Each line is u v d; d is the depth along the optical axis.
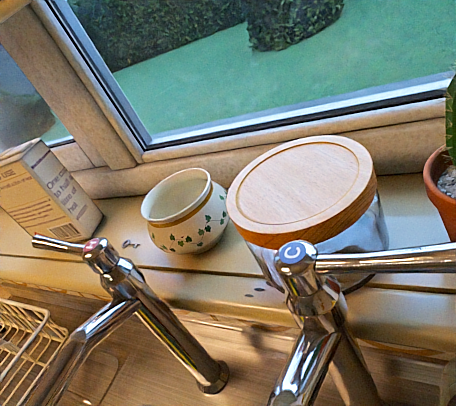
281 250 0.222
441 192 0.249
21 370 0.648
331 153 0.313
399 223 0.340
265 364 0.454
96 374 0.568
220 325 0.477
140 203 0.599
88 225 0.572
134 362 0.546
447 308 0.263
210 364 0.442
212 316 0.481
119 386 0.524
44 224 0.564
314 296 0.223
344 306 0.235
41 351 0.668
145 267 0.467
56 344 0.665
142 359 0.544
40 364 0.609
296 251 0.216
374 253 0.191
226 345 0.499
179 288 0.403
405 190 0.368
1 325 0.789
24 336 0.726
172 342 0.397
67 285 0.518
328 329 0.232
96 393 0.540
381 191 0.382
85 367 0.590
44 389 0.281
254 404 0.421
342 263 0.200
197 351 0.423
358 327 0.286
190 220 0.387
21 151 0.493
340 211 0.252
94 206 0.593
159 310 0.376
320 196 0.276
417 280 0.289
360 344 0.377
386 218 0.351
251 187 0.326
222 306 0.362
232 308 0.355
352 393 0.290
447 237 0.307
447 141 0.248
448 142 0.248
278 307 0.328
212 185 0.416
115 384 0.530
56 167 0.536
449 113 0.234
